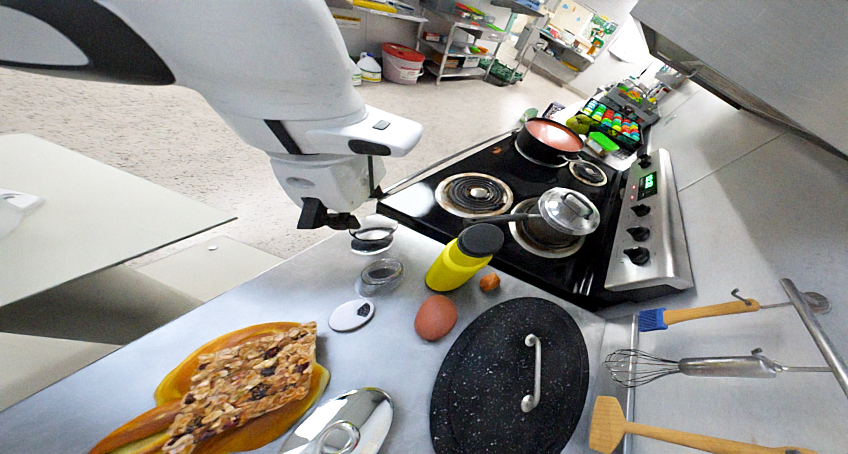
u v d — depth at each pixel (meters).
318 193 0.240
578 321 0.506
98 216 0.344
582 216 0.598
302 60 0.160
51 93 0.975
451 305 0.381
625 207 0.753
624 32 4.093
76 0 0.113
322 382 0.286
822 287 0.295
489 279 0.455
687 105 1.527
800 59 0.182
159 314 0.559
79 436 0.210
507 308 0.447
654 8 0.183
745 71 0.195
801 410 0.235
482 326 0.405
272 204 1.047
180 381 0.229
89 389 0.226
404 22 2.091
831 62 0.179
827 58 0.178
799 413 0.234
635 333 0.452
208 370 0.230
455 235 0.520
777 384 0.261
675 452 0.285
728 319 0.352
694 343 0.364
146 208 0.372
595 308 0.590
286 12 0.142
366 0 1.568
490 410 0.325
